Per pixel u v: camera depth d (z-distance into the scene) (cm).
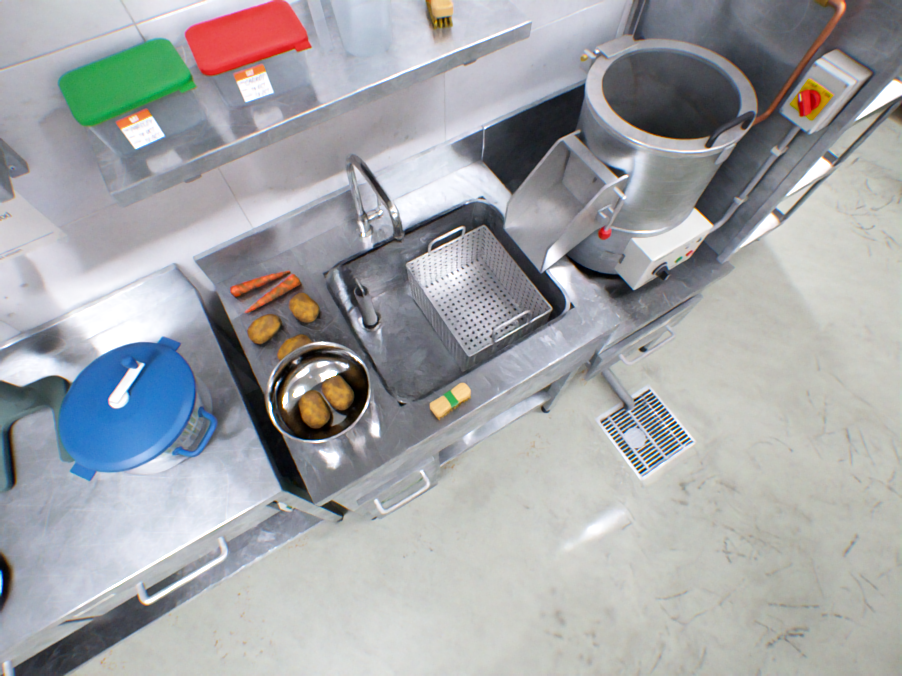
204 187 110.3
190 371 101.2
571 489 189.9
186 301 128.9
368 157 129.6
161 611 156.9
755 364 210.4
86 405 96.6
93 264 110.6
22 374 120.8
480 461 195.5
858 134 268.5
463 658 166.1
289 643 169.3
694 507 185.6
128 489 107.8
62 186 93.4
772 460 192.5
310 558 181.2
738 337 216.3
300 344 120.6
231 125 80.7
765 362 210.7
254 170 113.8
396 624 171.1
